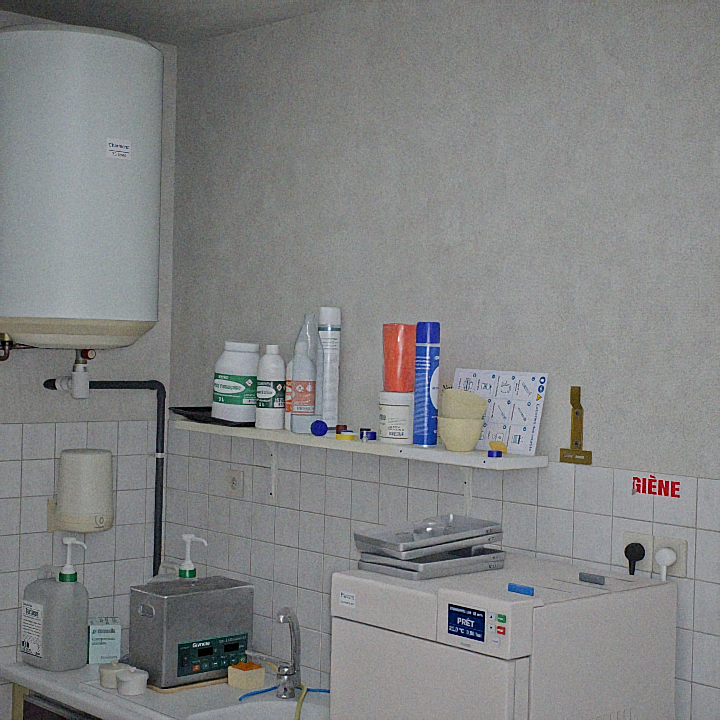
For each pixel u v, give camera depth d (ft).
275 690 12.083
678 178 9.554
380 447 10.892
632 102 9.849
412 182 11.517
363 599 9.121
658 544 9.583
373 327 11.864
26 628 12.895
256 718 11.656
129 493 13.849
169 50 14.033
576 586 9.031
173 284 14.123
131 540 13.884
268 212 12.961
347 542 12.060
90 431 13.515
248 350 12.535
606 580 9.295
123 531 13.816
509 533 10.657
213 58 13.627
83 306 11.526
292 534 12.627
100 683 12.083
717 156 9.324
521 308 10.612
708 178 9.375
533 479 10.480
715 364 9.323
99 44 11.521
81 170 11.490
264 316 12.997
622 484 9.861
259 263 13.059
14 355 12.955
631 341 9.839
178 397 14.044
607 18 10.021
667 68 9.630
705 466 9.377
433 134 11.337
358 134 12.024
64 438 13.321
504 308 10.742
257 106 13.096
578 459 10.135
